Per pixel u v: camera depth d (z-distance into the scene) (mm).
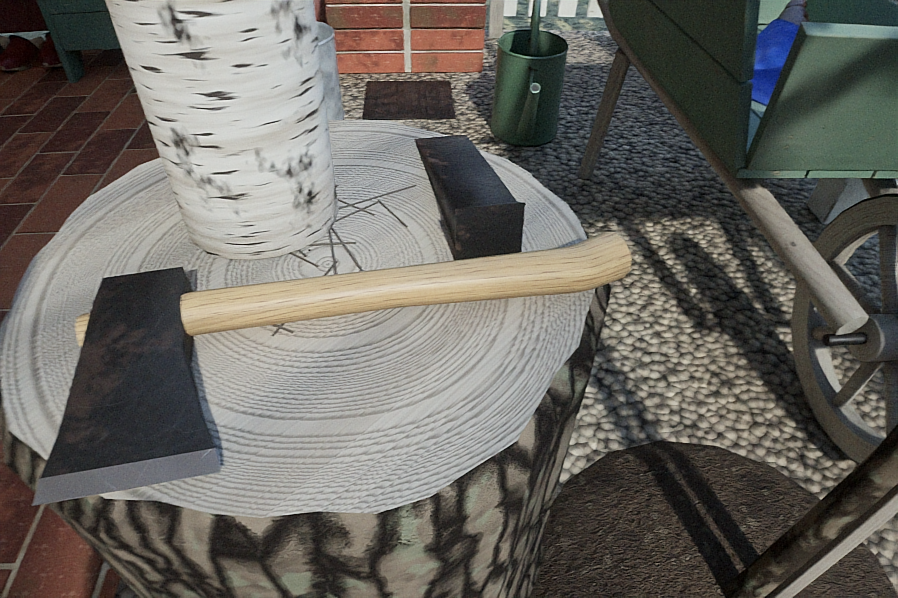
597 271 360
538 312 364
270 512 264
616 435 835
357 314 360
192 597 330
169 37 289
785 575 540
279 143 347
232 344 339
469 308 365
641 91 1733
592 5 2037
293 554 268
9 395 308
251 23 295
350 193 460
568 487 766
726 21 641
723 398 886
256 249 390
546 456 334
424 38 1726
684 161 1425
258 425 298
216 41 293
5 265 1088
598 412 864
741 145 707
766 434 838
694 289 1072
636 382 908
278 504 267
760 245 1177
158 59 299
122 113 1575
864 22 1001
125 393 288
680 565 649
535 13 1283
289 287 336
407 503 269
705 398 886
